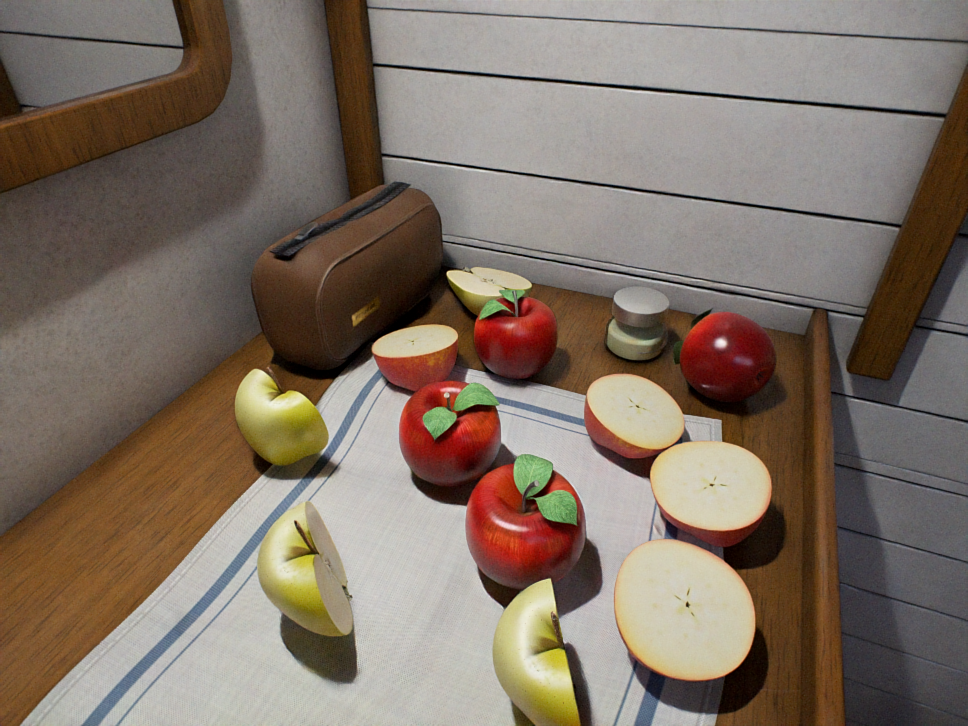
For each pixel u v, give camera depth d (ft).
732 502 1.353
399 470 1.611
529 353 1.788
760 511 1.324
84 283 1.507
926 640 2.643
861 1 1.596
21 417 1.437
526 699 0.956
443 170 2.302
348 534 1.448
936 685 2.759
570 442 1.695
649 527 1.464
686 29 1.773
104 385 1.621
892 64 1.642
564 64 1.946
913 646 2.688
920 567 2.456
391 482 1.578
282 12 1.907
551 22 1.895
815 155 1.822
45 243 1.400
